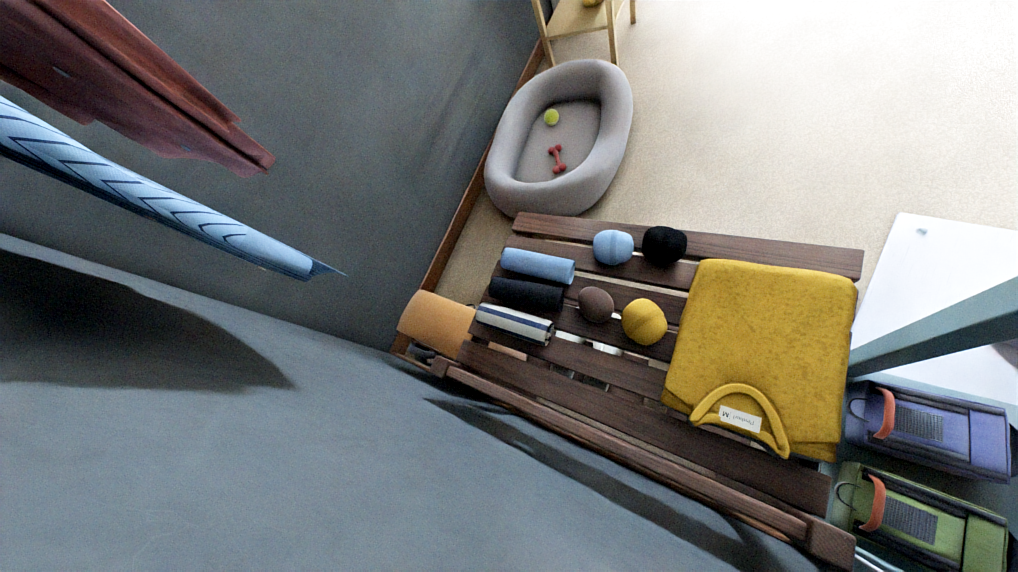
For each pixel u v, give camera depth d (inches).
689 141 47.30
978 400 22.93
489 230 56.65
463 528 8.14
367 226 42.91
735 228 40.22
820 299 16.76
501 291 25.37
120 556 4.08
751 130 44.10
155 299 19.92
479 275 53.82
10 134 5.80
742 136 44.30
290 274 16.03
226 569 4.49
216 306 26.96
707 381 17.78
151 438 6.62
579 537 10.54
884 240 33.80
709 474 32.49
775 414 16.12
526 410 20.12
